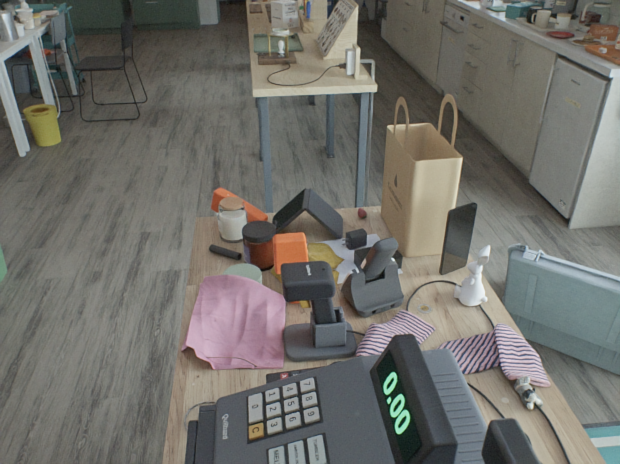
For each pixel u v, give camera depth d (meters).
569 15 3.292
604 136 2.780
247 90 5.366
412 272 1.173
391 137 1.239
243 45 7.047
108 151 4.075
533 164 3.408
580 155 2.908
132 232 3.072
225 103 5.025
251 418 0.665
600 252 2.864
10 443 1.877
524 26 3.482
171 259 2.837
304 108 4.888
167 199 3.410
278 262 1.024
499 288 2.605
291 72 2.769
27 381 2.120
